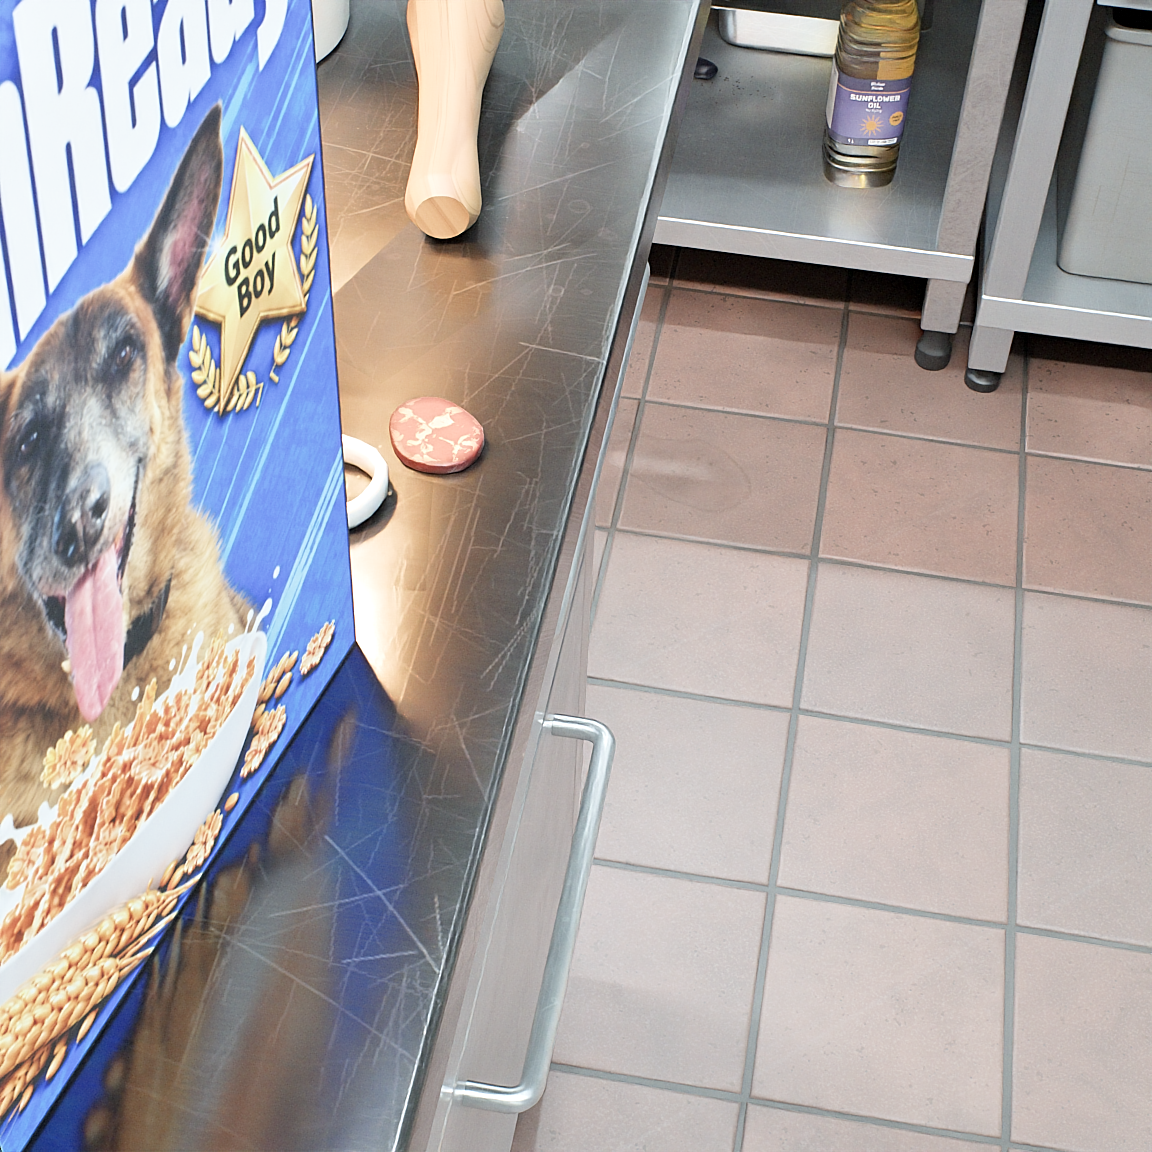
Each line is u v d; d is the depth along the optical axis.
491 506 0.721
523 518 0.718
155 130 0.448
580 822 1.180
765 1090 1.594
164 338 0.481
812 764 1.830
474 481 0.730
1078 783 1.822
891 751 1.843
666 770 1.819
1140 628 1.961
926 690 1.895
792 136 2.257
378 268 0.817
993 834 1.780
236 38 0.472
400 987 0.580
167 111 0.451
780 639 1.935
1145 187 2.044
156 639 0.526
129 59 0.429
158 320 0.476
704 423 2.153
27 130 0.401
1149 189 2.045
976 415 2.177
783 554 2.021
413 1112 0.553
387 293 0.806
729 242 2.148
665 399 2.179
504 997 1.187
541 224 0.842
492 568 0.700
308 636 0.630
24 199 0.407
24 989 0.512
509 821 1.079
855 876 1.743
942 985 1.668
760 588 1.983
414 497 0.723
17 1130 0.533
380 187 0.857
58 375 0.440
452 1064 0.987
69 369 0.443
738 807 1.792
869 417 2.169
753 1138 1.565
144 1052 0.562
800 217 2.149
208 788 0.589
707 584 1.984
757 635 1.938
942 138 2.263
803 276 2.341
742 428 2.149
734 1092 1.594
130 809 0.541
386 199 0.851
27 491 0.441
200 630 0.551
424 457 0.731
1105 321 2.105
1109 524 2.062
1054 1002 1.659
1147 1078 1.612
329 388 0.588
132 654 0.515
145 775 0.544
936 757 1.840
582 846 1.166
